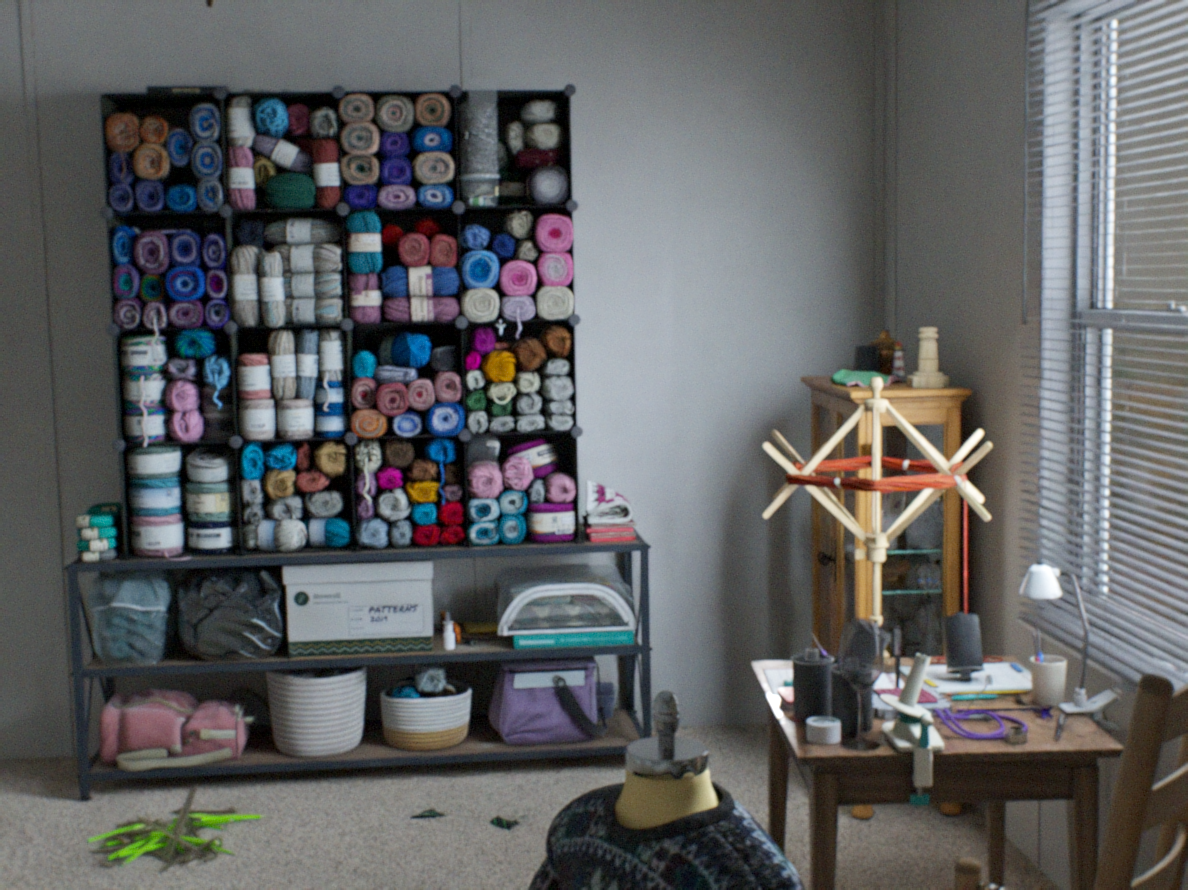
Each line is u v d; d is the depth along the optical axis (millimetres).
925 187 4208
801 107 4546
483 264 4128
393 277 4103
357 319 4119
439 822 3910
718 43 4503
